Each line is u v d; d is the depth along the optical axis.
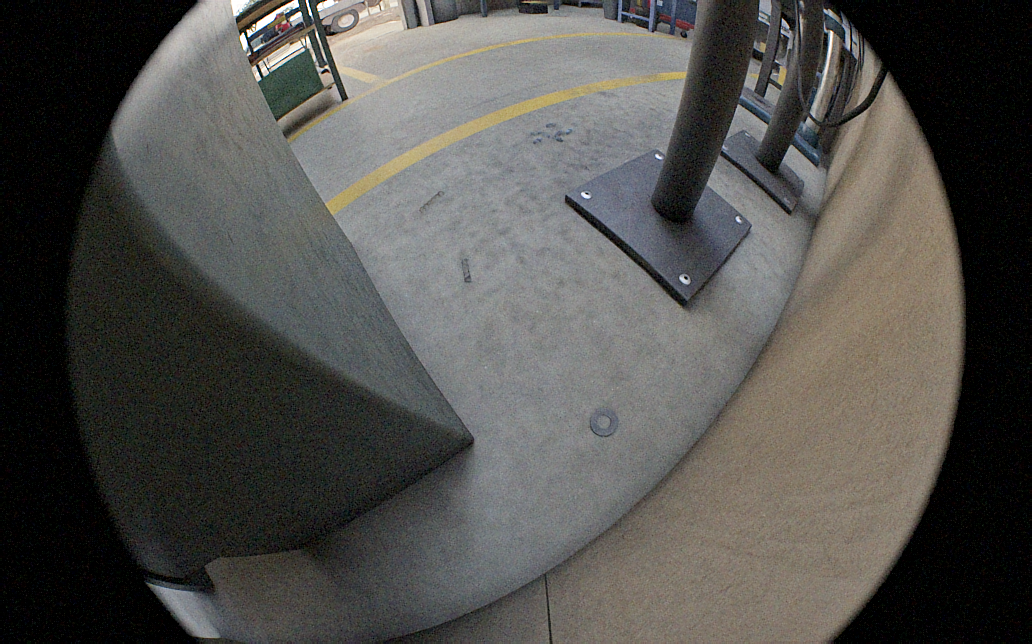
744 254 0.519
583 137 0.686
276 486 0.139
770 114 0.791
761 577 0.073
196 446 0.067
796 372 0.240
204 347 0.056
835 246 0.308
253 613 0.210
